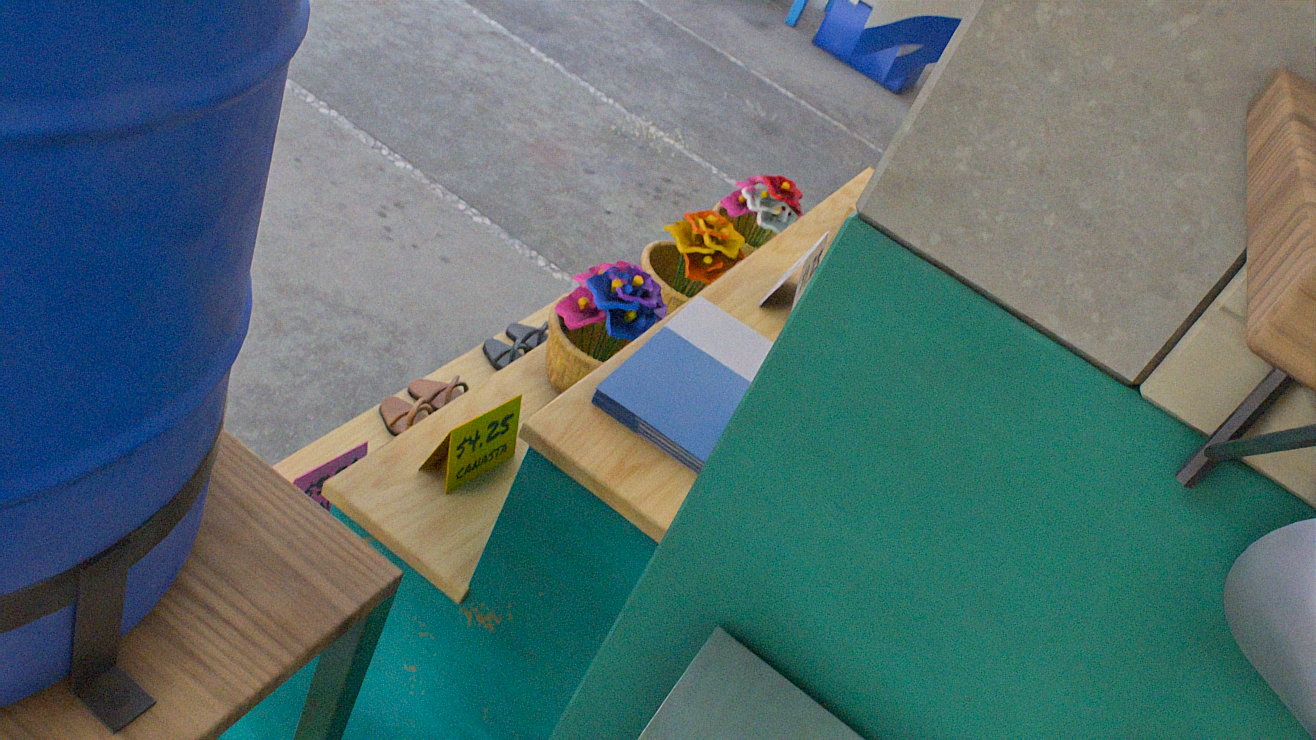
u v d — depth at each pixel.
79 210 0.402
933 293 0.511
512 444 1.147
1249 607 0.466
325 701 0.815
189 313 0.501
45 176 0.382
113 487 0.523
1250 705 0.512
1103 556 0.520
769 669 0.633
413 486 1.066
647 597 0.680
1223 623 0.504
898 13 1.183
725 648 0.631
